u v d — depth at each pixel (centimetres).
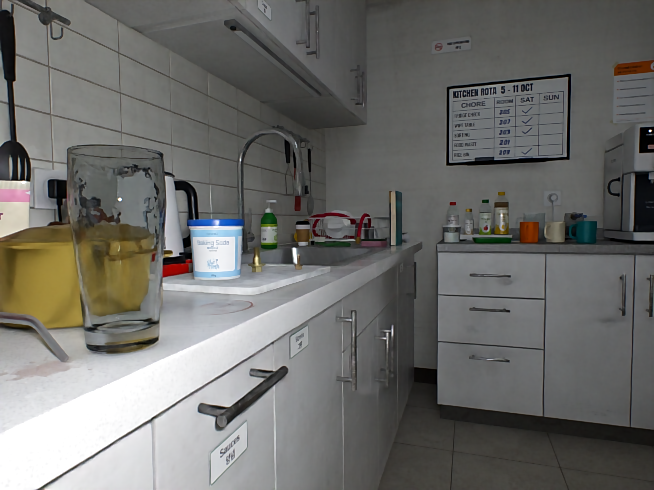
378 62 258.0
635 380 178.4
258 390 48.4
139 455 36.7
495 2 236.3
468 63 242.2
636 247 174.4
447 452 181.2
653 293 174.8
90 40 102.1
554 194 231.3
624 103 219.7
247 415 54.9
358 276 93.5
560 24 227.0
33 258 42.9
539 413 190.6
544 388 189.4
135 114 116.0
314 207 252.3
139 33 117.2
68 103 96.6
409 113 253.9
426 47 248.9
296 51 136.1
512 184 238.4
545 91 229.9
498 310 189.6
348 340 101.5
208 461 46.6
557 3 226.9
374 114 260.4
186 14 107.3
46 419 24.2
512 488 156.4
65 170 96.0
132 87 114.9
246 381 54.5
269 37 121.4
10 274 43.5
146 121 120.0
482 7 238.5
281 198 207.4
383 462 145.9
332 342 89.4
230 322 45.9
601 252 178.4
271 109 196.3
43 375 30.4
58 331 42.8
